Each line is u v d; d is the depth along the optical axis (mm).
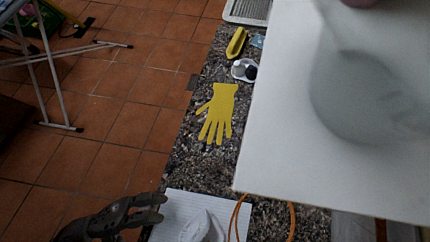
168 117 1654
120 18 2142
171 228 661
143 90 1761
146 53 1943
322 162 185
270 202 702
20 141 1539
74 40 1994
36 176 1432
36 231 1287
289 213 688
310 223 677
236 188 173
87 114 1650
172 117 1655
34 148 1518
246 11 1256
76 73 1823
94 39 2005
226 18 1099
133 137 1573
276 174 179
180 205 691
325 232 666
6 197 1369
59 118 1629
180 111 1681
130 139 1566
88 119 1631
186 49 1977
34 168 1455
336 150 190
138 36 2036
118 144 1548
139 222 545
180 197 702
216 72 939
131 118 1643
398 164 185
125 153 1517
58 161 1481
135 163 1487
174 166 748
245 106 865
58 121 1617
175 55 1940
